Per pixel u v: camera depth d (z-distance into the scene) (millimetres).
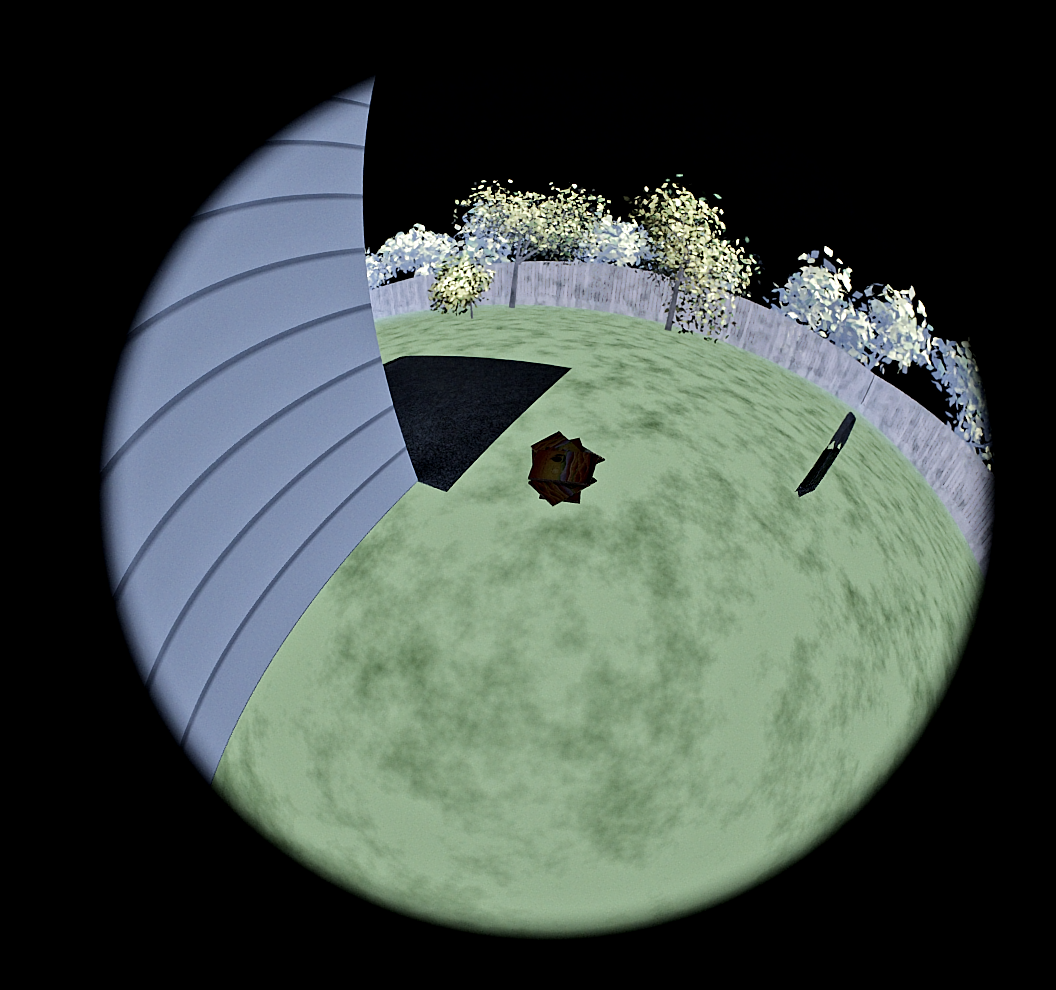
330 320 356
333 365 414
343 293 350
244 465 272
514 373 1682
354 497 591
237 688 191
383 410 611
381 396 587
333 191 163
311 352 348
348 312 388
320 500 482
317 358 368
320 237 219
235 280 117
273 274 182
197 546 172
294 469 395
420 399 1356
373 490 656
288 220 133
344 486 550
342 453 520
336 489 526
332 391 438
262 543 331
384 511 720
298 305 268
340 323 383
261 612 317
